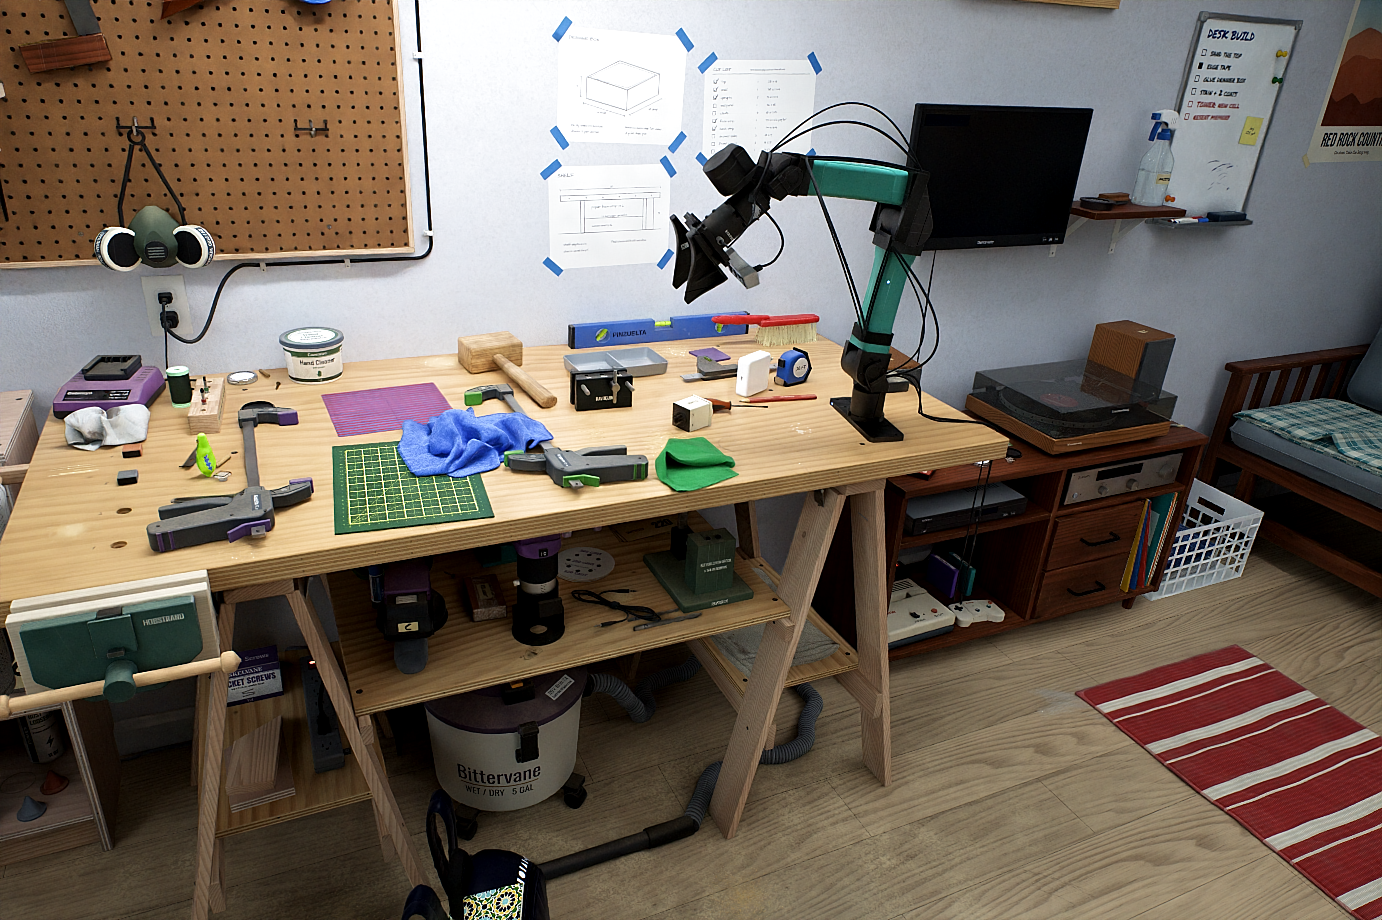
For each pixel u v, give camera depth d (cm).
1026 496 250.7
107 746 190.5
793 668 198.1
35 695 107.2
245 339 181.8
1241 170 279.9
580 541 195.1
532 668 156.3
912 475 222.1
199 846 142.1
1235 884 190.2
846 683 204.7
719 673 202.1
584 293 207.8
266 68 162.8
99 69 153.0
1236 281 301.5
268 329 182.8
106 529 126.8
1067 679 249.0
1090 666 254.8
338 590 173.7
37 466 142.3
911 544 225.5
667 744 217.9
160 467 144.3
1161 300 290.0
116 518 129.6
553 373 192.4
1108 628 272.2
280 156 169.3
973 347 264.4
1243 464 308.2
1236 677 253.0
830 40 207.8
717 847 191.3
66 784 183.3
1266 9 258.9
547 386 185.5
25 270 162.0
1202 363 311.5
